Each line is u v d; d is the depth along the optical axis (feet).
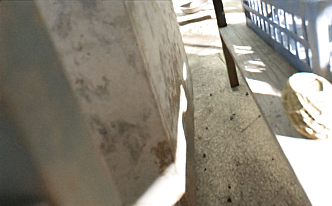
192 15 5.915
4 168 0.254
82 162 0.336
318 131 0.689
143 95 0.878
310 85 0.790
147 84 0.870
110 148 0.909
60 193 0.281
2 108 0.239
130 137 0.911
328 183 0.607
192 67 3.336
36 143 0.263
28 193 0.265
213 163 1.630
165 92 1.091
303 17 0.972
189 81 2.253
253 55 1.507
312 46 0.947
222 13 2.323
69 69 0.814
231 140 1.806
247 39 1.833
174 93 1.315
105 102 0.862
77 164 0.324
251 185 1.411
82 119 0.360
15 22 0.274
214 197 1.389
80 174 0.325
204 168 1.607
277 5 1.251
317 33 0.893
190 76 2.468
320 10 0.869
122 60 0.835
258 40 1.758
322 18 0.878
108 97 0.859
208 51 3.815
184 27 5.924
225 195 1.385
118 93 0.861
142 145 0.927
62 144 0.304
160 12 1.487
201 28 5.415
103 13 0.788
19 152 0.252
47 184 0.269
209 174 1.551
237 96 2.376
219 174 1.534
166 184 0.987
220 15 2.325
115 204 0.397
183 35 5.135
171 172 0.977
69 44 0.795
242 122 1.979
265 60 1.398
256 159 1.586
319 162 0.670
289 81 0.822
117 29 0.807
